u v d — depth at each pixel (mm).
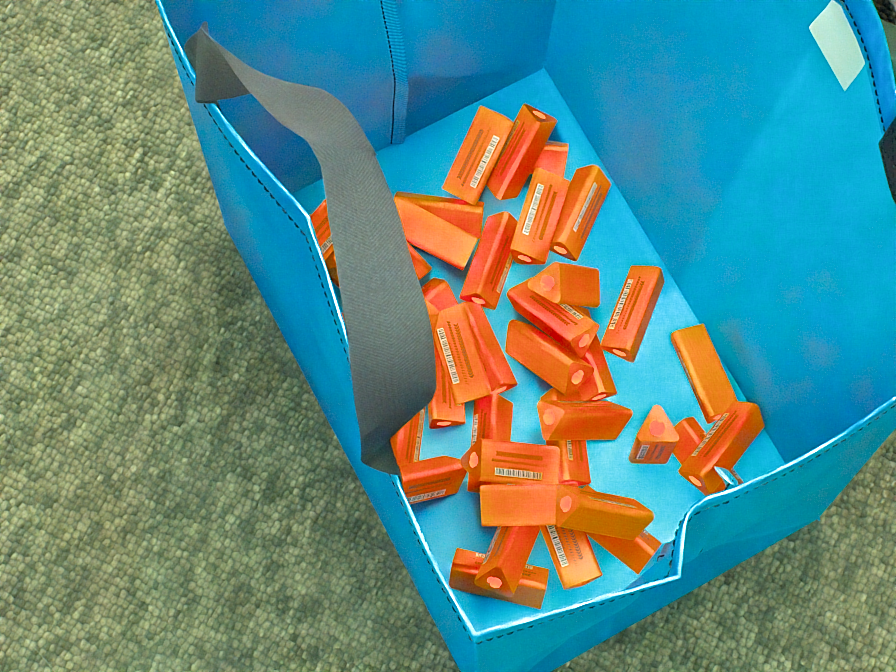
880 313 650
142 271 906
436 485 849
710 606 853
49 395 884
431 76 853
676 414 883
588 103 900
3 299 901
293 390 886
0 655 843
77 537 861
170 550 860
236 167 621
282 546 861
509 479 836
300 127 481
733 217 782
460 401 864
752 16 664
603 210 918
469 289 891
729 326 855
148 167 925
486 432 862
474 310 884
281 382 887
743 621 850
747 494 565
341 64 803
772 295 775
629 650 845
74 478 871
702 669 843
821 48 636
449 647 807
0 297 901
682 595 852
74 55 945
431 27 811
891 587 856
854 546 862
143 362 890
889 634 849
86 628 847
